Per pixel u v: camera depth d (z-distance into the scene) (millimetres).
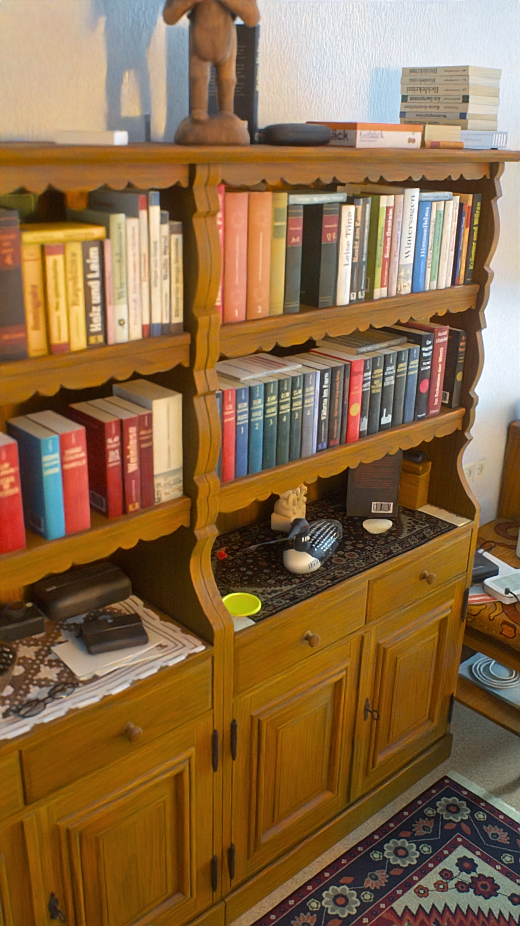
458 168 1851
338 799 2146
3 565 1339
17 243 1216
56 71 1487
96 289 1328
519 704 2509
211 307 1473
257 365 1737
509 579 2479
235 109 1575
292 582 1878
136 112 1619
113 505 1480
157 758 1625
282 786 1932
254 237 1524
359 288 1759
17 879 1465
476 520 2214
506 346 2798
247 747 1814
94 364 1355
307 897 2021
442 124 1873
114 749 1533
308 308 1689
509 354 2826
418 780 2397
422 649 2194
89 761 1498
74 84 1517
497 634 2345
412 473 2226
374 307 1782
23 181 1185
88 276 1312
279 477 1732
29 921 1515
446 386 2124
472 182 1980
